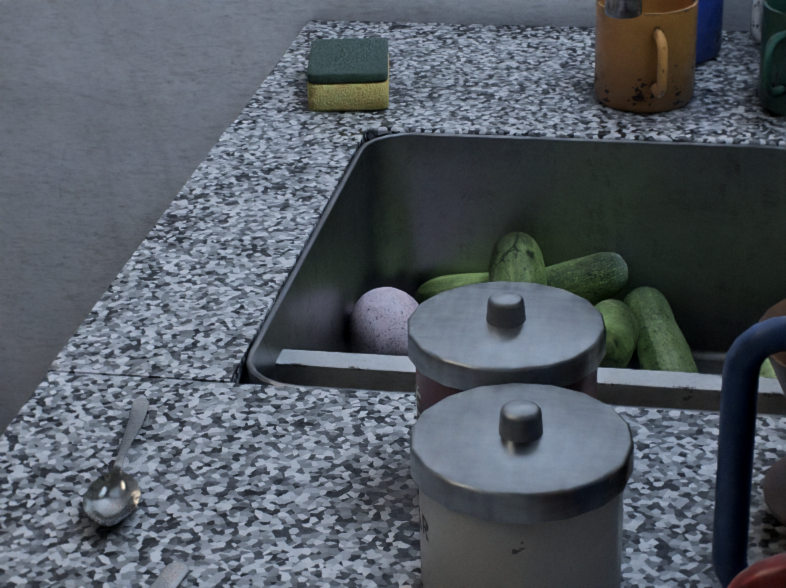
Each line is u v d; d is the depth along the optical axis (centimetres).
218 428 98.3
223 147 137.3
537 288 92.9
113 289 114.9
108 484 92.0
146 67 172.3
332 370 111.0
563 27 162.5
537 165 138.6
